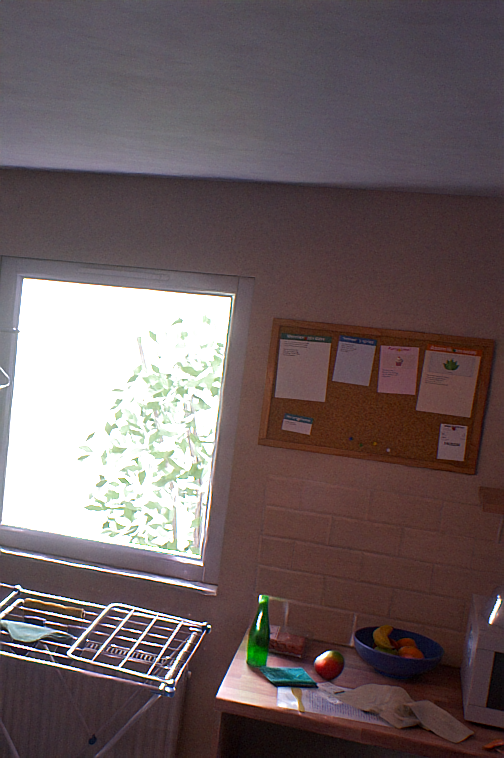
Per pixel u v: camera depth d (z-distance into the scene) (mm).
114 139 2183
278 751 3479
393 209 3182
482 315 3128
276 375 3341
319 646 3342
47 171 3542
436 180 2624
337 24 919
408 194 3163
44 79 1392
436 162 2142
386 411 3238
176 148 2283
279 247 3308
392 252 3195
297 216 3280
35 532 3754
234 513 3446
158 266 3446
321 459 3332
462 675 3092
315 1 841
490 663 2816
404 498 3251
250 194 3321
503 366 3123
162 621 3413
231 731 3237
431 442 3203
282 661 3198
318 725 2822
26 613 3477
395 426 3234
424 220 3155
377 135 1743
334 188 3233
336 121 1599
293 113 1544
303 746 3448
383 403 3239
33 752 3696
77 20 989
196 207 3384
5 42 1136
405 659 3054
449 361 3160
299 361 3311
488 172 2282
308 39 995
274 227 3307
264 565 3424
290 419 3339
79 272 3582
